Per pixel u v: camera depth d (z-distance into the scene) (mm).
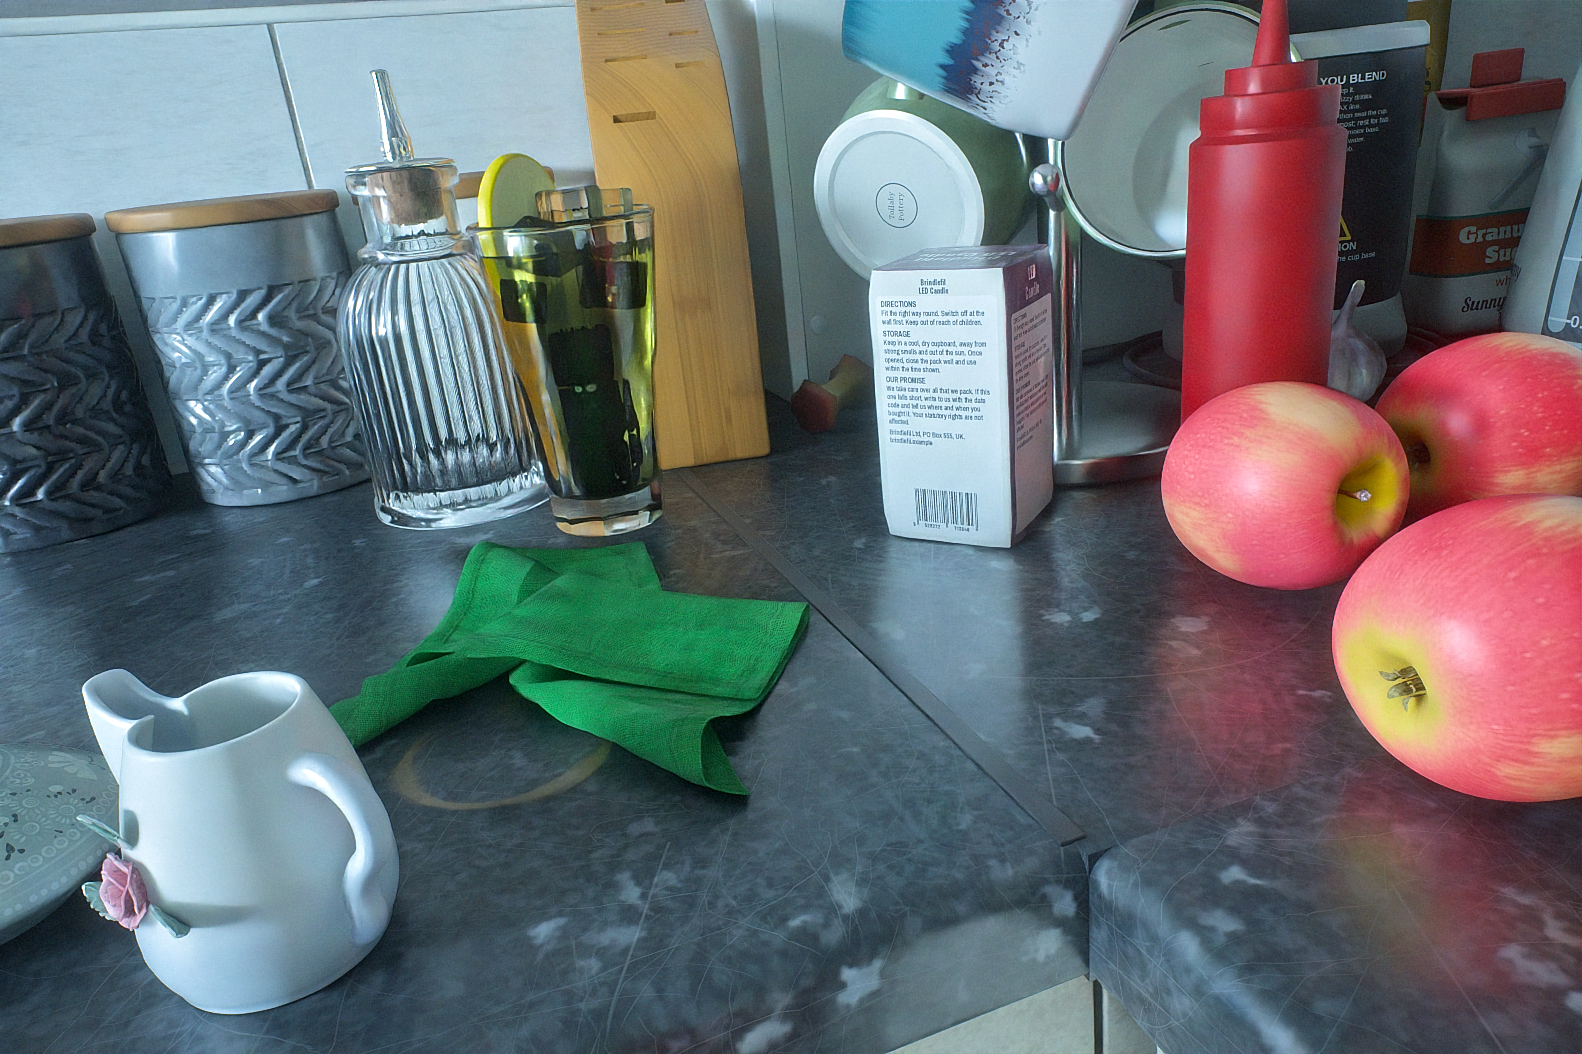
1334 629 292
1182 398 463
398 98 696
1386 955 237
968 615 408
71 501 593
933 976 269
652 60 581
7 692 428
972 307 431
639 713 333
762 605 412
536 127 730
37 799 289
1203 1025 245
